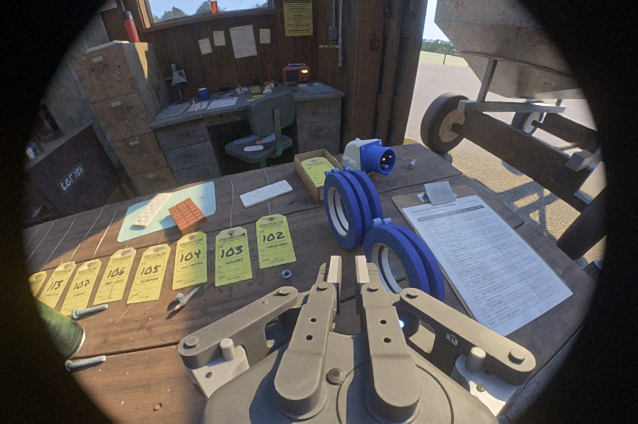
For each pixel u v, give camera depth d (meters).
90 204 1.233
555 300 0.249
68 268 0.324
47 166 0.895
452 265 0.320
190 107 1.565
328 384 0.055
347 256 0.351
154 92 1.469
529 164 1.405
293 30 1.783
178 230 0.406
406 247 0.209
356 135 1.785
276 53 1.884
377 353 0.058
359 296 0.112
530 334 0.224
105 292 0.293
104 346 0.229
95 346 0.227
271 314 0.090
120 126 1.289
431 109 2.020
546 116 2.276
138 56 1.215
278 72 2.010
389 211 0.430
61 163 1.004
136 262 0.344
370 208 0.304
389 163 0.502
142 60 1.276
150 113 1.375
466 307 0.266
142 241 0.383
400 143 1.622
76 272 0.320
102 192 1.384
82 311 0.255
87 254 0.355
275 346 0.093
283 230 0.398
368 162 0.490
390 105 1.543
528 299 0.259
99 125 1.704
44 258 0.341
